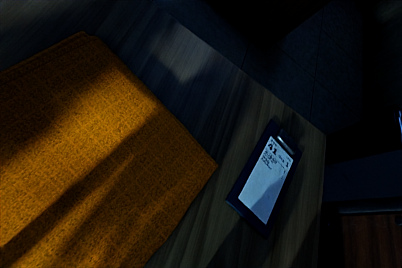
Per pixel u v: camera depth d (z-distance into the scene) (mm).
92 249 241
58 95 265
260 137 422
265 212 375
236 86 428
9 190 224
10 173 228
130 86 311
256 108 438
